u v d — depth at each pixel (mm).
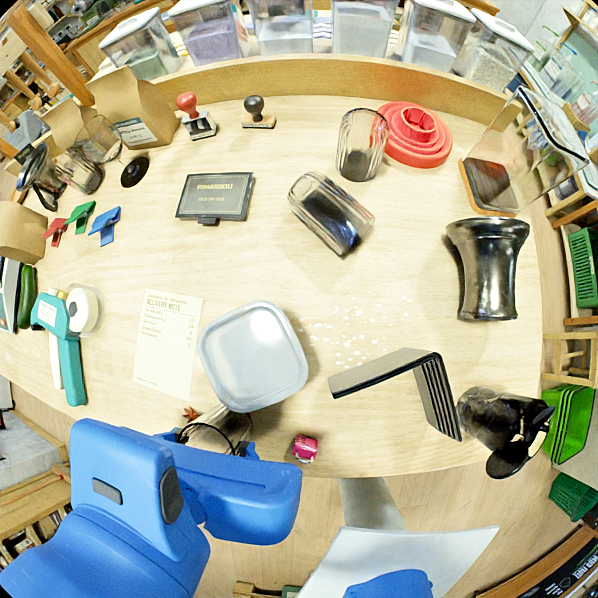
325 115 375
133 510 79
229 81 339
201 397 333
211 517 136
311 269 346
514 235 229
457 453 307
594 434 727
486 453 303
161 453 98
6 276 316
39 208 397
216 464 188
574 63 525
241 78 334
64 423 1205
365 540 283
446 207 348
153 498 83
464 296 305
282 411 327
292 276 346
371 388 326
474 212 346
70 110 234
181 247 358
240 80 339
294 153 367
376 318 335
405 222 348
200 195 349
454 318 330
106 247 367
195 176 354
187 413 324
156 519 80
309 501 1112
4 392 1137
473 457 304
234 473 180
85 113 262
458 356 324
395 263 342
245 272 349
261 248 352
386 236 347
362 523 445
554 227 1189
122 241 366
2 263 308
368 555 278
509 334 323
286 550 1070
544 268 1185
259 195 361
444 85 302
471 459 304
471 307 281
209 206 346
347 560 278
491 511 1022
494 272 253
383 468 311
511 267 247
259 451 322
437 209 348
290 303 342
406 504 1081
